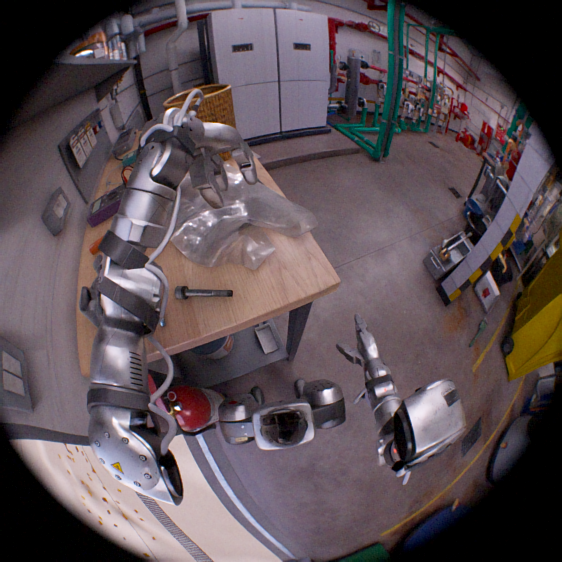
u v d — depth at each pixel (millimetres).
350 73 1654
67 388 254
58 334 301
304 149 2028
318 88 1675
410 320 1267
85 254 493
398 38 548
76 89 199
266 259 450
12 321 133
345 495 742
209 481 840
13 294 153
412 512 421
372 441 930
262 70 1361
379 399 352
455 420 102
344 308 1338
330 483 814
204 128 233
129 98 1138
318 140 2132
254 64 1276
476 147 3138
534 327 516
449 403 119
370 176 1958
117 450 97
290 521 646
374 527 442
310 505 727
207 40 982
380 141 1847
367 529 446
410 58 1502
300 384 1117
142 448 111
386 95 1341
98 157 651
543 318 396
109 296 170
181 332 384
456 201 1846
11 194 120
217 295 401
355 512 622
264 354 1057
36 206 253
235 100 1587
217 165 355
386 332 1245
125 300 181
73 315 390
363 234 1602
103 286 169
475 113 2140
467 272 1010
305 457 926
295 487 821
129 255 190
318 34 965
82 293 376
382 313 1305
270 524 632
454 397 123
